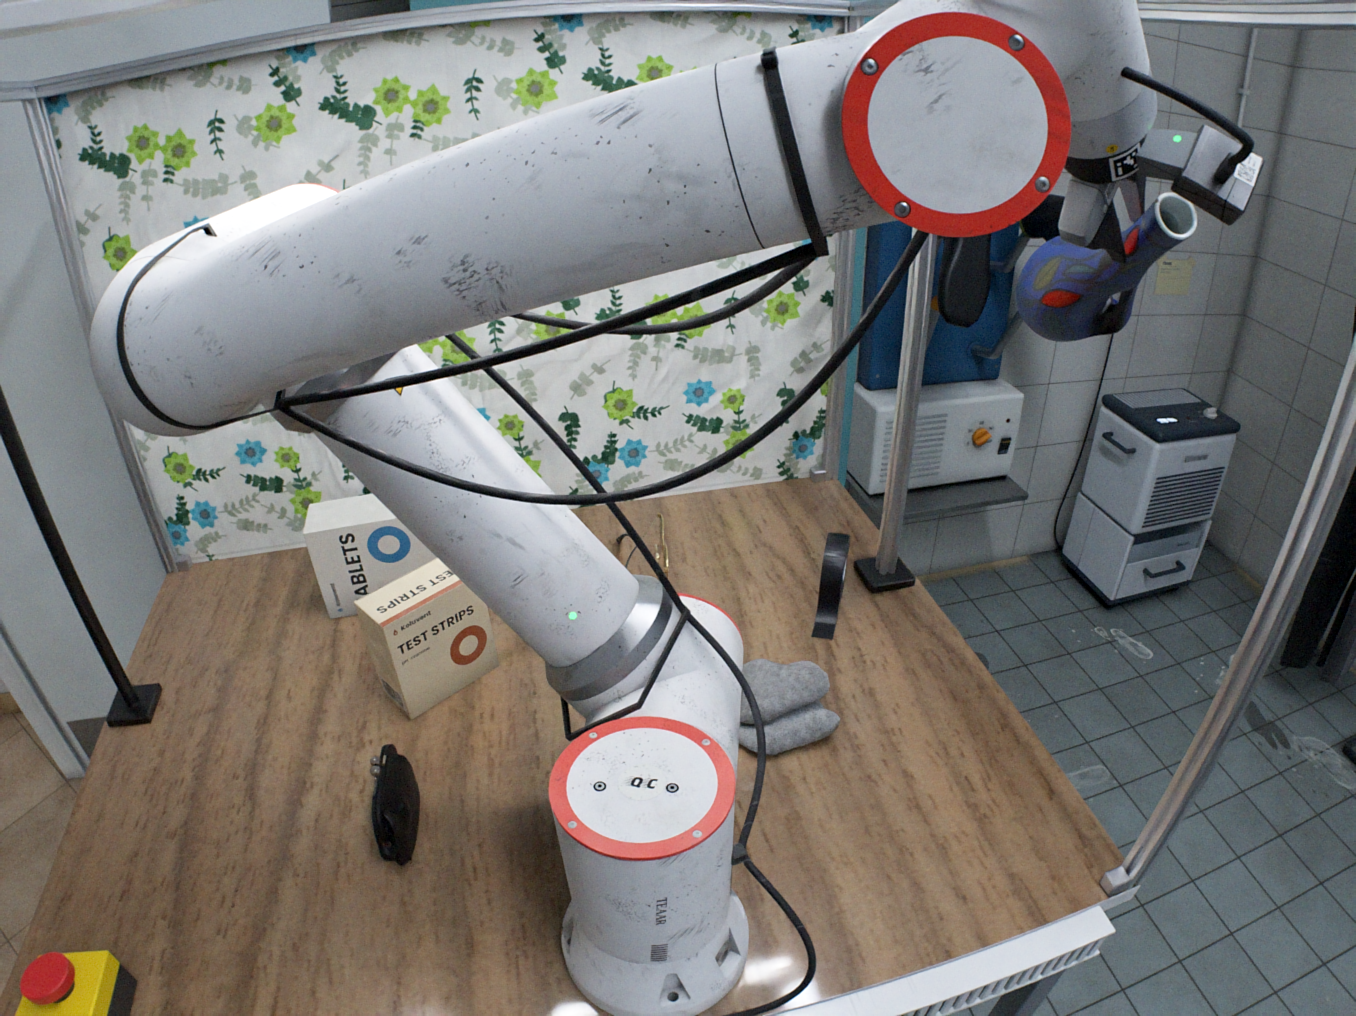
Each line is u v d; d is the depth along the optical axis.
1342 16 0.319
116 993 0.505
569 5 0.807
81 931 0.572
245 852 0.669
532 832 0.708
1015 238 1.794
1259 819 1.545
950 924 0.614
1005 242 1.794
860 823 0.711
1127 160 0.399
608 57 0.864
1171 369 2.229
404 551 0.950
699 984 0.544
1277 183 1.928
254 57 0.758
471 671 0.869
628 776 0.502
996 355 1.858
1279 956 1.254
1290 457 2.104
